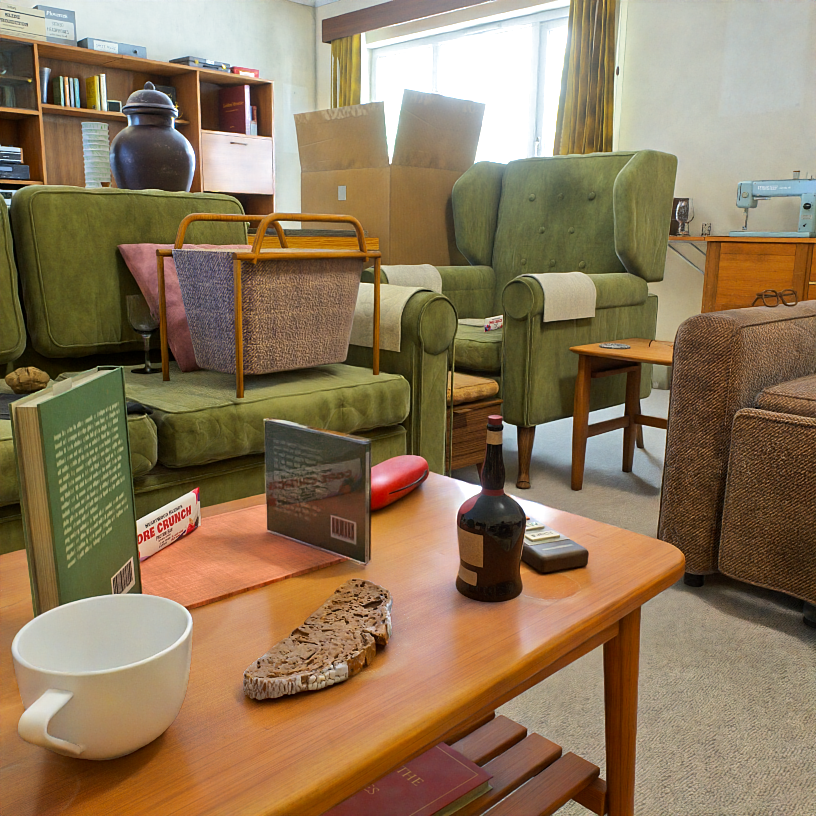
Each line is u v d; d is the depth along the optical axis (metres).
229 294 1.538
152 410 1.475
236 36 5.816
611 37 4.338
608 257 2.817
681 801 1.111
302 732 0.533
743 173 4.116
